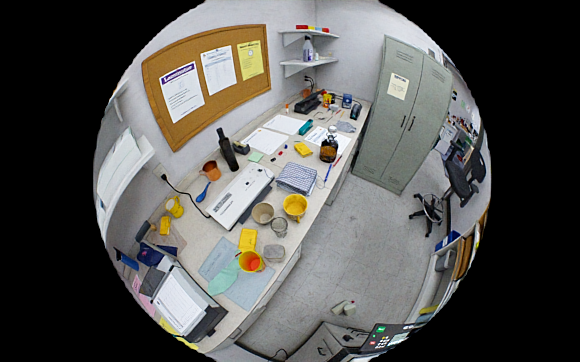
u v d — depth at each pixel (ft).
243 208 2.270
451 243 2.744
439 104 2.532
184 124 2.187
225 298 1.518
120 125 0.994
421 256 3.942
